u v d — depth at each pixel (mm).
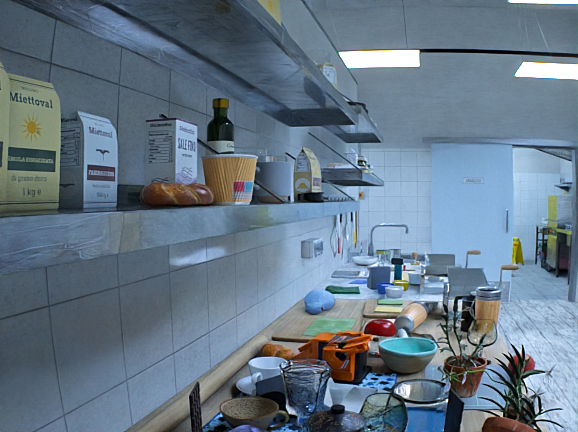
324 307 1960
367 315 1834
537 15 5468
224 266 1397
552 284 6883
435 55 5905
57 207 539
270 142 1792
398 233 6177
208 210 603
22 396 630
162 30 890
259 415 929
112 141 650
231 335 1447
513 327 4627
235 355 1268
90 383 797
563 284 6822
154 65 998
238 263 1501
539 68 4498
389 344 1305
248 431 803
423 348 1282
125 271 922
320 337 1229
